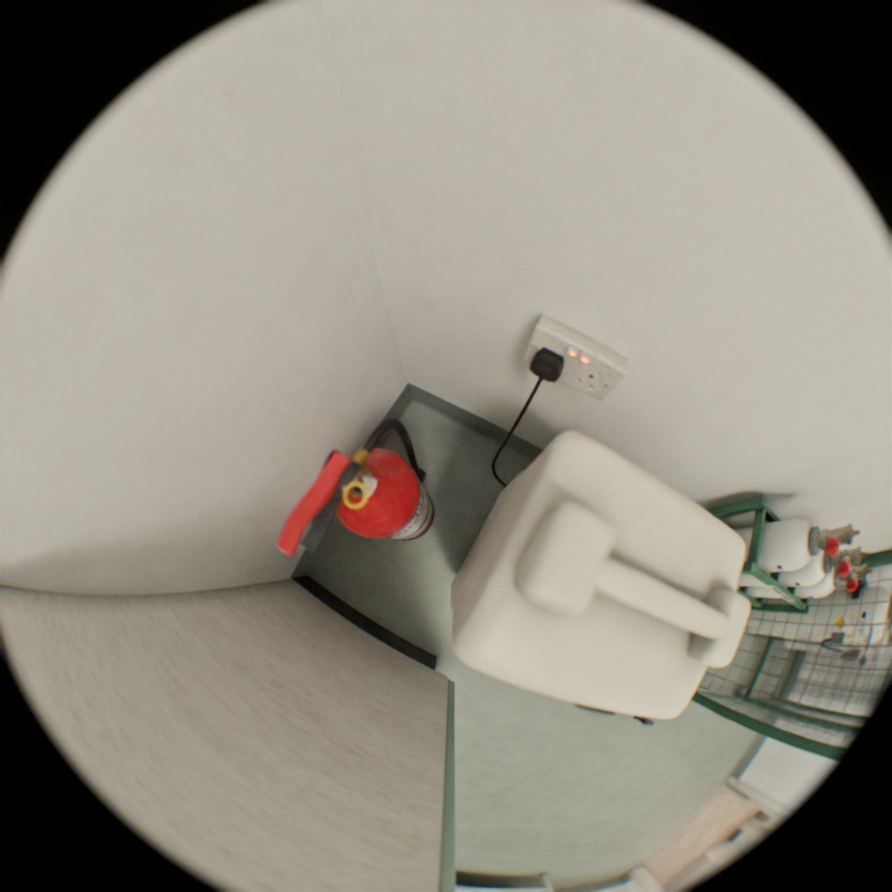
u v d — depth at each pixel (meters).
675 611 0.198
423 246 0.350
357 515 0.411
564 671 0.225
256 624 0.376
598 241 0.225
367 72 0.091
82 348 0.079
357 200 0.289
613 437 0.536
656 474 0.549
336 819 0.098
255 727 0.171
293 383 0.404
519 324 0.414
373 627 0.682
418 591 0.755
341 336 0.455
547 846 0.337
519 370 0.521
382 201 0.290
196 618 0.269
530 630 0.240
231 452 0.337
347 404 0.590
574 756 0.552
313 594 0.659
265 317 0.288
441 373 0.686
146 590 0.216
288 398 0.410
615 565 0.217
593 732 0.583
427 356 0.645
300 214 0.233
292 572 0.667
